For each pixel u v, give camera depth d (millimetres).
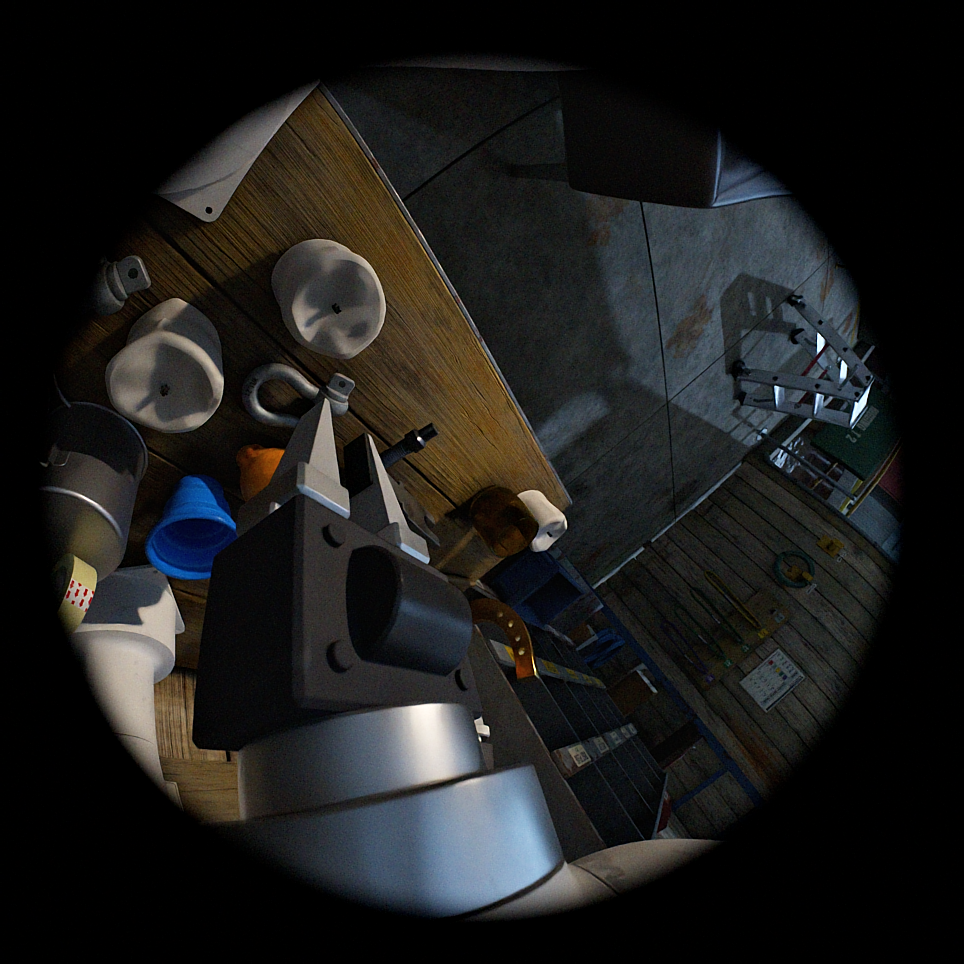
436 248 1142
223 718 66
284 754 63
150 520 342
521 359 1571
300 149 228
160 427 238
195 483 328
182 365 223
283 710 61
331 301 249
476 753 78
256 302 279
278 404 339
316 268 224
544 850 58
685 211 1456
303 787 59
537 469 583
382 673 81
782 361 2735
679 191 653
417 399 406
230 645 76
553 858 59
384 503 144
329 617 76
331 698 65
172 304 244
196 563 326
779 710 2512
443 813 52
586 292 1506
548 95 966
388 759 64
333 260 226
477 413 457
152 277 232
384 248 299
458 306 365
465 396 433
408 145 924
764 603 2900
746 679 2727
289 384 321
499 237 1207
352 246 287
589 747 784
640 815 854
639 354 1894
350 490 156
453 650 98
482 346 405
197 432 317
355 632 81
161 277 236
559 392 1798
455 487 521
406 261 314
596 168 792
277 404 339
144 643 335
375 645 78
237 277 262
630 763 1120
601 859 71
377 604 83
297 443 134
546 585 1345
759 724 2536
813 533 2968
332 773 60
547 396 1777
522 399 1715
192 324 249
